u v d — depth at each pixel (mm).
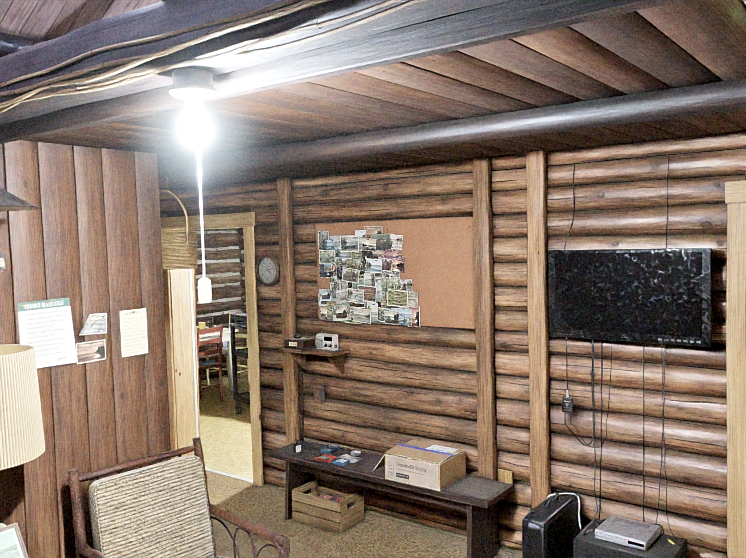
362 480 4211
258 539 4269
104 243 3150
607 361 3635
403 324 4324
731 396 3237
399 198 4361
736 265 3186
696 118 2779
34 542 2922
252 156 3202
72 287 3032
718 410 3310
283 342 4907
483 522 3850
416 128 2674
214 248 9338
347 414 4683
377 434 4553
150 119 2455
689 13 1420
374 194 4436
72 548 3056
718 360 3295
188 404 5865
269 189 5012
